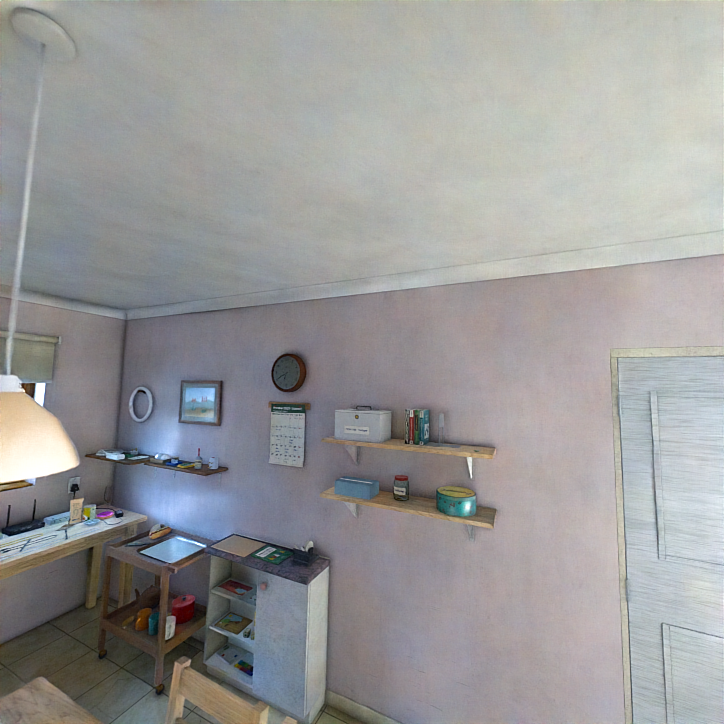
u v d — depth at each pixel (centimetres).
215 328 264.5
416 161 99.4
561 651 152.6
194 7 60.2
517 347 171.3
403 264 180.9
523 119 83.2
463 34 63.8
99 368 294.4
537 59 68.2
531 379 167.3
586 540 152.2
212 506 249.7
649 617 141.0
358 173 105.5
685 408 141.9
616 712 142.7
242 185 113.1
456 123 85.0
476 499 173.2
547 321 166.5
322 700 195.6
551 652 154.1
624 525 147.4
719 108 78.8
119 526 252.0
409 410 179.7
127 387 305.9
